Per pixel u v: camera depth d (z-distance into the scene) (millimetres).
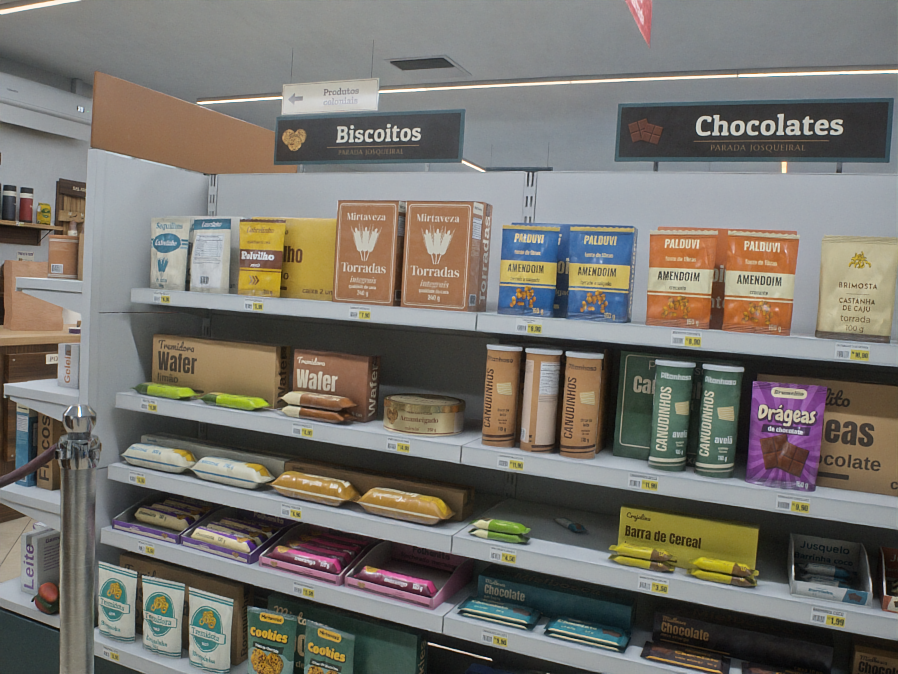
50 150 5882
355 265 1764
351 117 2110
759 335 1402
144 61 5418
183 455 1941
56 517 2008
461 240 1655
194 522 1963
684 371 1450
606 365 1611
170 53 5191
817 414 1370
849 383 1388
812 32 4024
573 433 1531
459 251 1658
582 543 1600
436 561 1845
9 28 4756
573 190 1846
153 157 2097
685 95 5477
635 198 1788
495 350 1593
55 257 2060
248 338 2247
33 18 4546
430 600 1620
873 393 1373
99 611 1950
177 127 2169
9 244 5629
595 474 1495
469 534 1616
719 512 1735
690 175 1737
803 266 1648
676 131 1767
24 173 5691
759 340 1404
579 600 1587
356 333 2100
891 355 1316
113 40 4943
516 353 1595
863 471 1383
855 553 1469
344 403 1756
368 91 4711
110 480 2054
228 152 2379
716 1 3720
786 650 1425
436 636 2034
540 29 4316
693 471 1489
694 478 1428
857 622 1296
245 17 4392
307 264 1894
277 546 1809
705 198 1725
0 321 5257
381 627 1676
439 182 1986
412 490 1744
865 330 1353
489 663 1949
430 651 1996
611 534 1673
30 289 2019
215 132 2317
